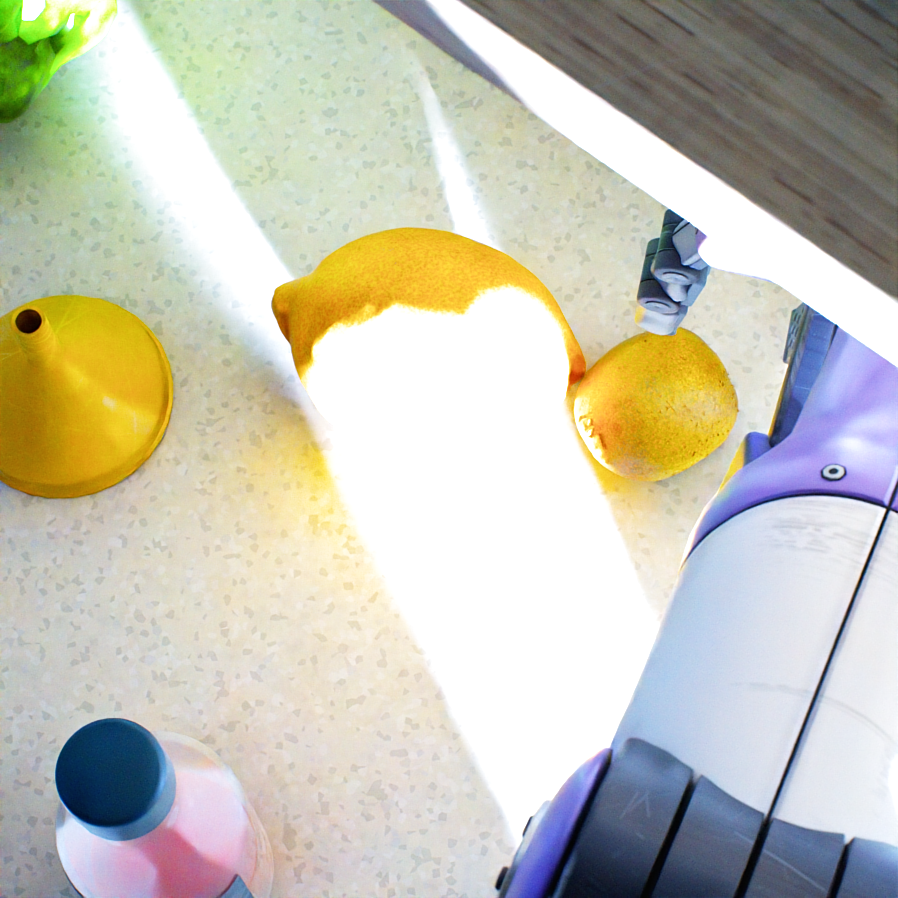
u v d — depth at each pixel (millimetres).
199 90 906
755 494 416
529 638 839
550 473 857
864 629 393
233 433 864
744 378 866
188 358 873
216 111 903
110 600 846
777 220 343
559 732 828
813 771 376
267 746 829
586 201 888
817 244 342
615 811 362
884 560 401
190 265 884
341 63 908
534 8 354
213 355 873
